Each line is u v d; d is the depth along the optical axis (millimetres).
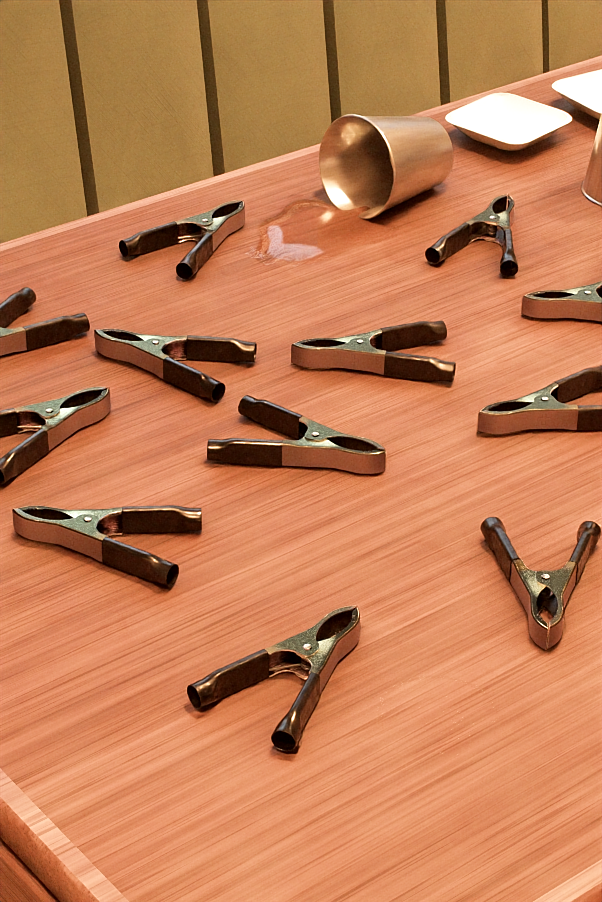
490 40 2105
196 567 1060
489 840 886
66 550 1072
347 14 1978
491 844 884
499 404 1176
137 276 1343
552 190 1464
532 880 866
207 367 1240
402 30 2029
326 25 1985
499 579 1053
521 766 928
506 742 942
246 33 1908
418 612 1028
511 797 910
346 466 1136
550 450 1161
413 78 2060
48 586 1044
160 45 1850
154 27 1840
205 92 1910
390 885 862
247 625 1017
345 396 1211
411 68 2054
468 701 968
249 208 1434
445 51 2086
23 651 998
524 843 885
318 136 2005
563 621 1023
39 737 943
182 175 1917
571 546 1079
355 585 1047
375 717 957
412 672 986
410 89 2062
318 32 1967
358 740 943
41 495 1117
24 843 897
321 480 1132
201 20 1891
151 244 1370
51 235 1394
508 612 1029
